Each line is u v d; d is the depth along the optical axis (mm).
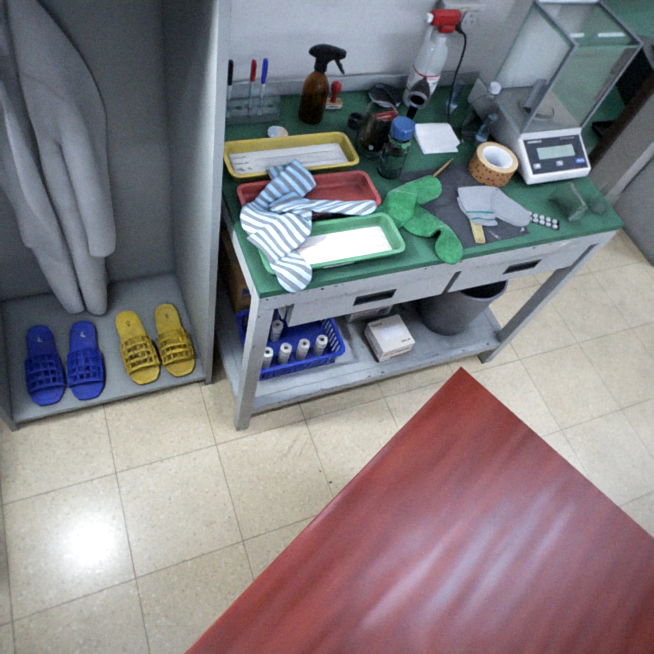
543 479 1002
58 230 1383
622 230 2632
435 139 1428
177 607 1442
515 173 1433
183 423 1705
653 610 915
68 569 1438
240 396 1516
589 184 1472
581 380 2105
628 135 2425
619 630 887
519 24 1305
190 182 1255
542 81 1261
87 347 1629
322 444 1760
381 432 1823
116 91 1266
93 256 1502
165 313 1795
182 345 1707
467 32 1442
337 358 1754
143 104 1319
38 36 1035
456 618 847
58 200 1334
